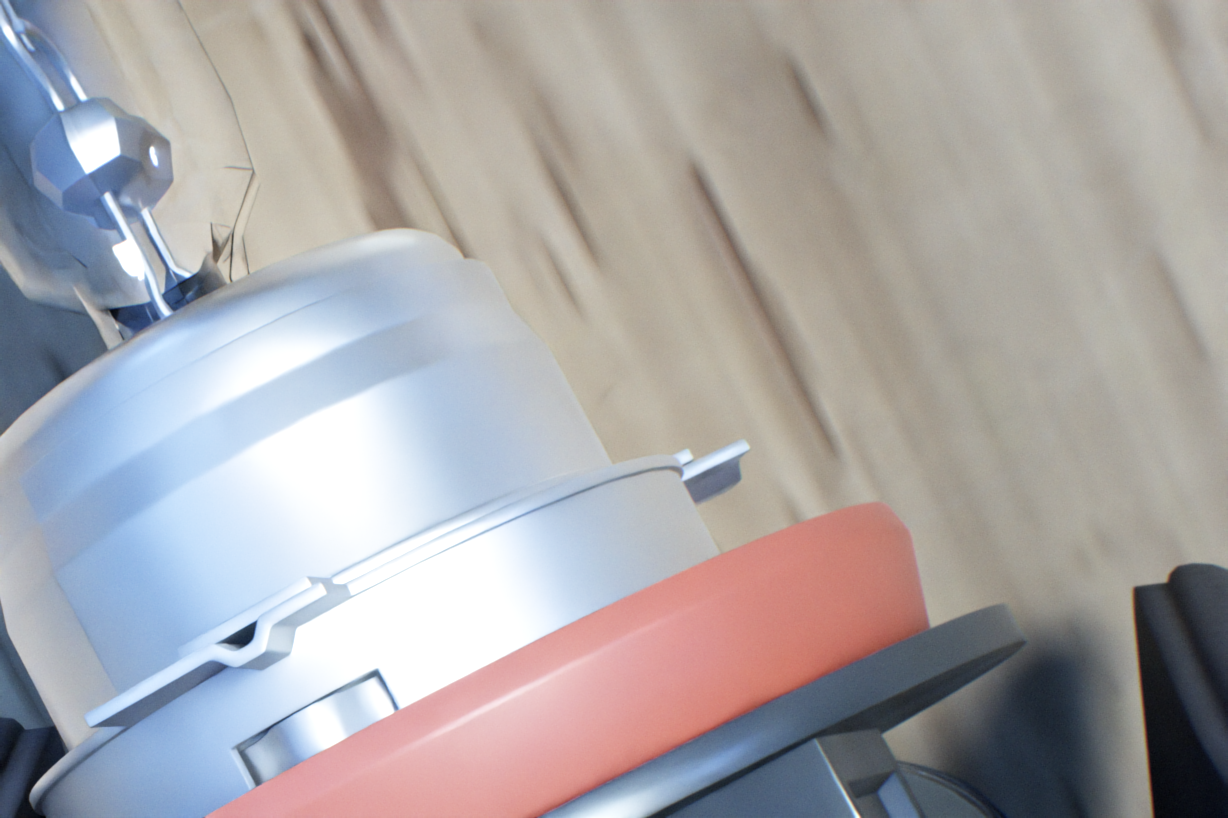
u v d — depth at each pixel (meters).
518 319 0.100
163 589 0.095
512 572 0.093
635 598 0.088
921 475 0.118
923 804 0.114
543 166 0.115
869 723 0.097
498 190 0.115
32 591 0.098
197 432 0.095
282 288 0.096
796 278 0.116
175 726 0.094
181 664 0.091
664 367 0.117
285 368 0.095
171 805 0.094
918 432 0.117
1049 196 0.114
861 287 0.116
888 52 0.113
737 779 0.089
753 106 0.114
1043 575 0.119
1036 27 0.112
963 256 0.115
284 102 0.114
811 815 0.089
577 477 0.094
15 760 0.114
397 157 0.115
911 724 0.121
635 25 0.113
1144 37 0.112
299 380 0.095
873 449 0.118
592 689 0.087
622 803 0.085
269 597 0.091
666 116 0.114
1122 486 0.118
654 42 0.113
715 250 0.115
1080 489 0.118
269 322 0.096
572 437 0.098
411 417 0.095
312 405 0.094
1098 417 0.117
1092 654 0.120
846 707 0.088
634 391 0.117
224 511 0.094
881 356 0.116
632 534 0.095
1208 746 0.098
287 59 0.114
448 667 0.092
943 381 0.117
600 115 0.114
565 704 0.087
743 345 0.117
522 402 0.097
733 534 0.119
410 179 0.115
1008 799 0.122
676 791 0.086
